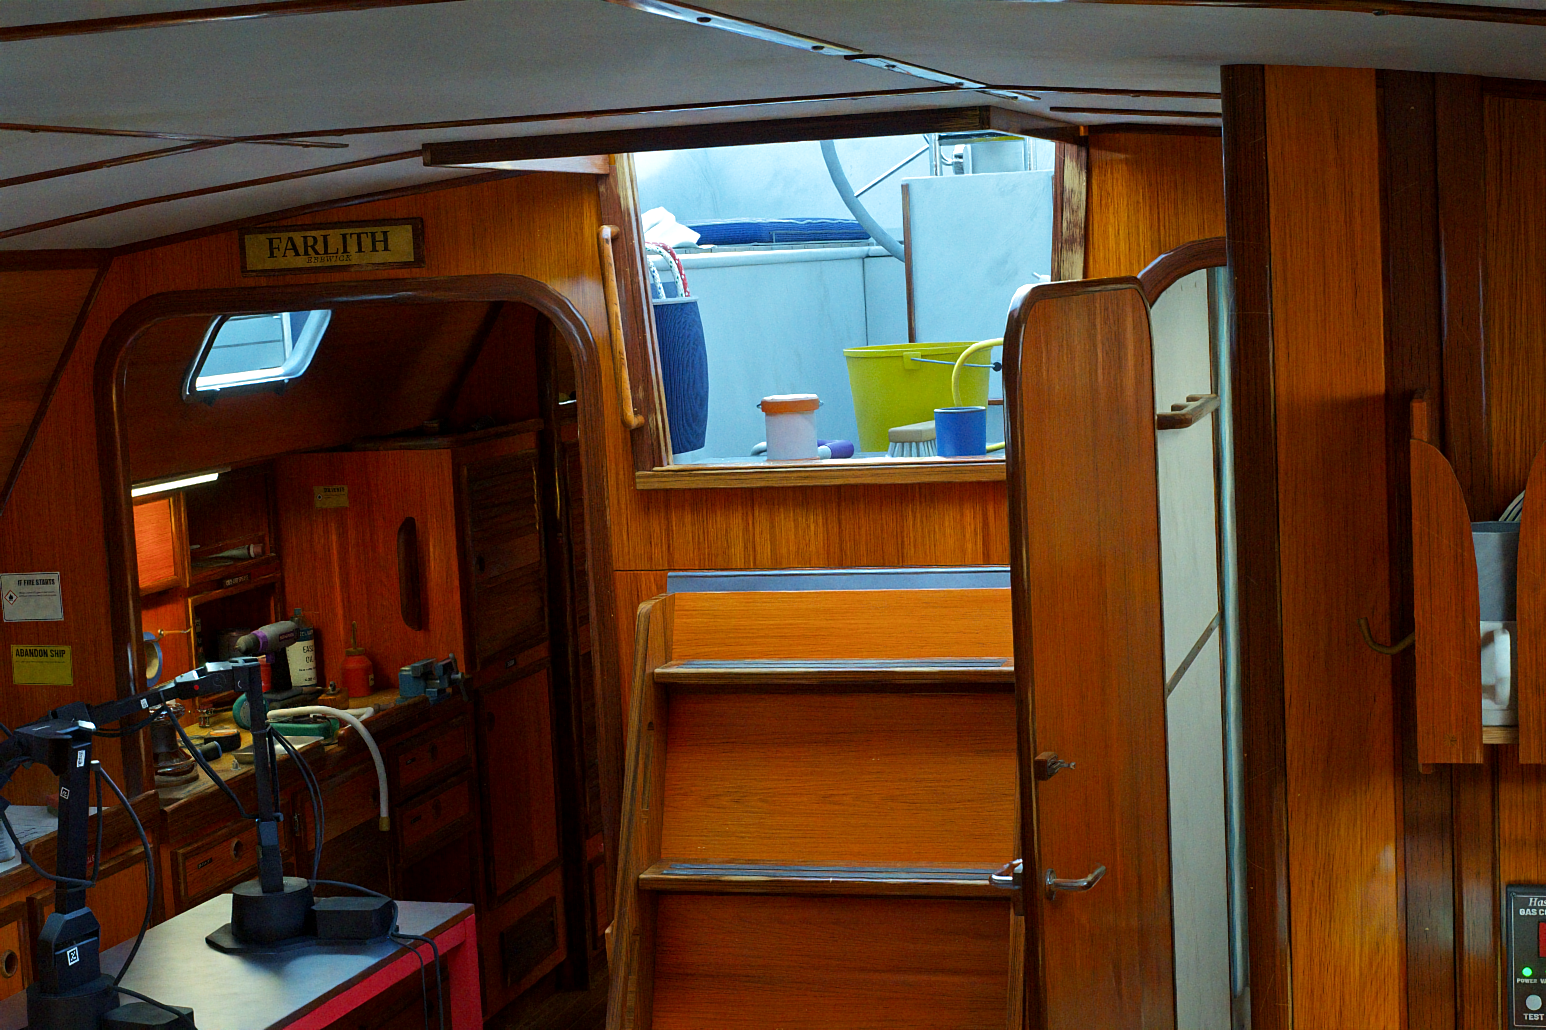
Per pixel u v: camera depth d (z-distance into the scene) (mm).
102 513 4333
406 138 3187
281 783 4811
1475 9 1364
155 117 2537
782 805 3894
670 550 4065
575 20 1778
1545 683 1923
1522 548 1916
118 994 3536
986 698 3845
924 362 4439
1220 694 4807
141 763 4365
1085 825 3415
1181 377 4323
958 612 3889
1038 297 3218
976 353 4480
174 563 5323
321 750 4977
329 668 5815
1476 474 2057
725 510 4032
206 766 3955
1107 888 3520
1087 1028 3418
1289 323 2092
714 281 4570
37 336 4213
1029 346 3186
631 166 4028
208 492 5831
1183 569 4293
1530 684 1926
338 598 5788
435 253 4117
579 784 6269
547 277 4069
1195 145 3766
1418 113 2046
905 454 4247
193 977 3838
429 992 5462
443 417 6249
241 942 3995
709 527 4042
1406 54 1840
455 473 5695
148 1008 3491
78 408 4329
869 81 2577
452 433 6208
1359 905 2130
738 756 3932
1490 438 2054
